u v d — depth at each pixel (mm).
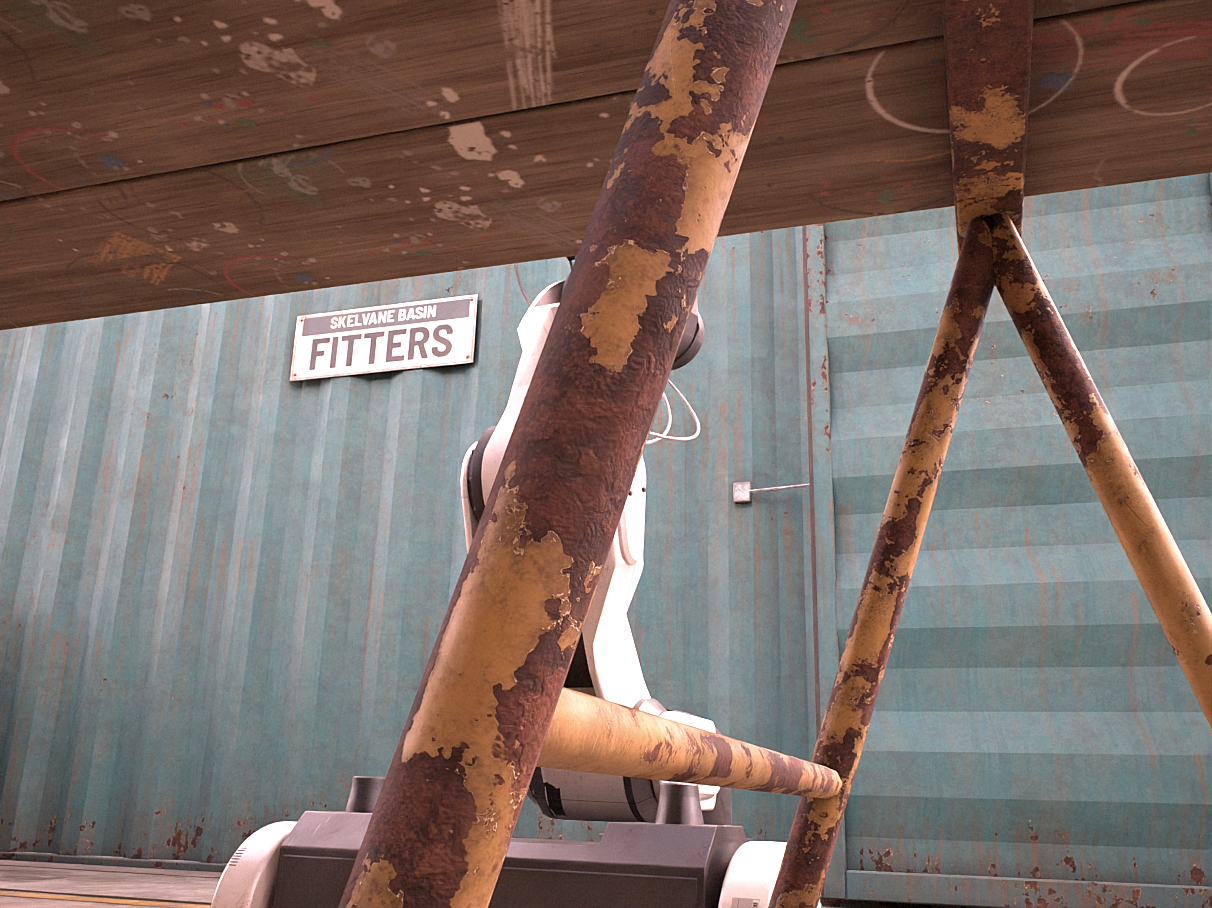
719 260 3546
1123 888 2616
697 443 3405
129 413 4127
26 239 1045
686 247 268
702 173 271
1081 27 724
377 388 3838
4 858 3689
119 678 3803
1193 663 739
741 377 3389
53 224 1016
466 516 1267
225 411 4003
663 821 1044
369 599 3603
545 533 251
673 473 3384
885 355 3209
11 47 775
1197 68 760
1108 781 2695
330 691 3531
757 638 3142
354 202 963
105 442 4152
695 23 278
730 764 455
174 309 4218
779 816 3004
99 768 3711
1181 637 745
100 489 4093
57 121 859
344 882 1098
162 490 4001
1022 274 850
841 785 785
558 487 253
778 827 2995
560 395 259
